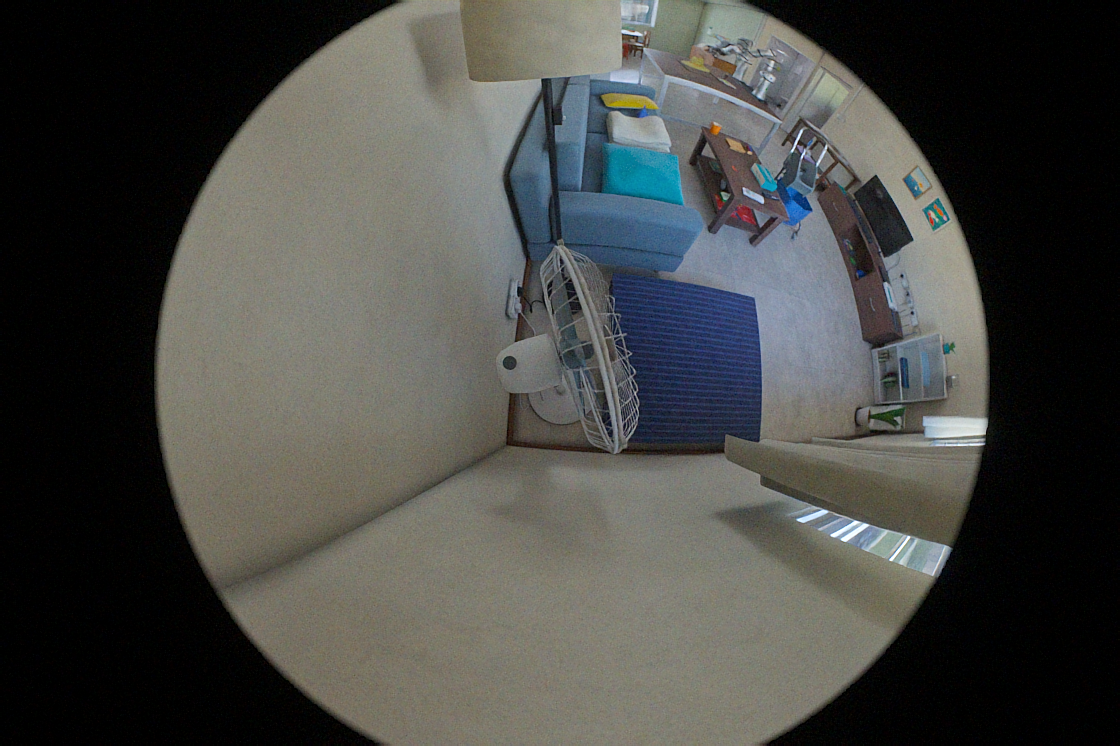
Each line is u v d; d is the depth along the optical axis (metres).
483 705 0.062
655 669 0.111
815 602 0.117
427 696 0.053
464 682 0.084
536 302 1.487
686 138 1.705
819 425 1.386
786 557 0.242
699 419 1.225
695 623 0.167
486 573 0.264
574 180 0.915
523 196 0.853
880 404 1.386
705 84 0.973
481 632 0.155
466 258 0.656
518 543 0.362
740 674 0.072
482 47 0.124
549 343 0.453
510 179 0.767
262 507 0.103
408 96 0.187
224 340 0.072
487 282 0.856
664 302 1.293
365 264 0.288
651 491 0.677
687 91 1.922
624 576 0.282
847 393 1.408
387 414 0.390
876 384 1.374
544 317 1.477
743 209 1.433
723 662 0.097
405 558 0.246
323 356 0.235
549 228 1.106
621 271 1.508
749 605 0.170
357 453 0.304
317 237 0.178
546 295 0.393
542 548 0.354
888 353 1.226
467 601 0.200
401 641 0.106
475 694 0.073
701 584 0.240
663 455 1.262
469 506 0.482
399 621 0.131
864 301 1.365
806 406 1.404
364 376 0.326
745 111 1.920
